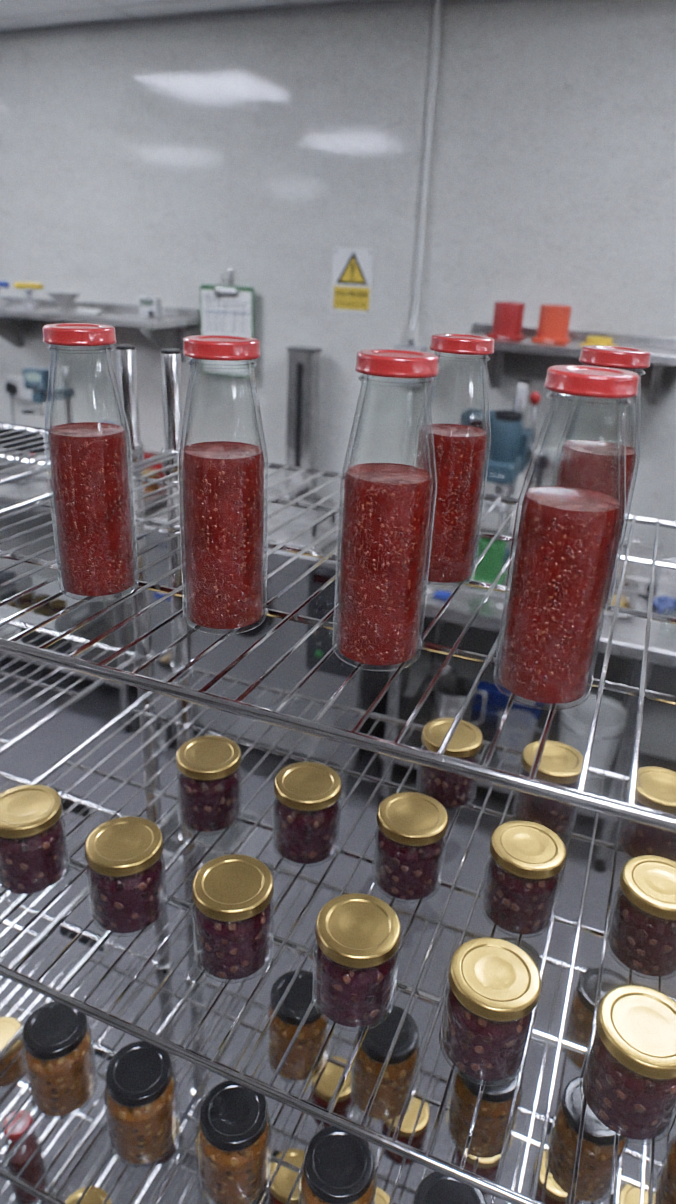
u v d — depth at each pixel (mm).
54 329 492
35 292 3202
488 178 2415
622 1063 512
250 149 2664
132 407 1020
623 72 2186
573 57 2219
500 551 2379
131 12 2579
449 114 2393
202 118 2689
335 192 2606
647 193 2267
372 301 2687
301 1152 1047
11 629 3215
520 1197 500
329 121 2534
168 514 1053
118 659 2892
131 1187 1536
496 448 2273
